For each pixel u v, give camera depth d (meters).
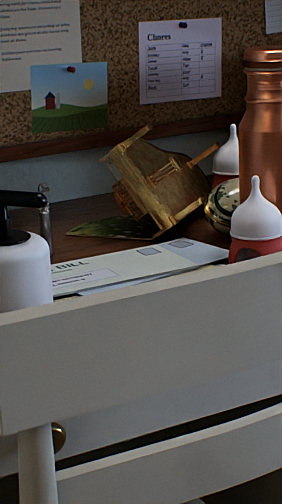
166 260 1.289
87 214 1.561
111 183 1.689
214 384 1.156
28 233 1.061
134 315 0.776
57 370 0.756
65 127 1.613
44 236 1.357
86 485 0.830
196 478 0.878
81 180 1.662
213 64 1.716
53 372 0.755
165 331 0.792
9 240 1.040
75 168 1.652
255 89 1.224
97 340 0.766
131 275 1.240
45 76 1.578
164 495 0.867
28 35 1.551
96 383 0.774
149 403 1.119
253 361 0.839
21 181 1.612
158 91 1.678
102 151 1.668
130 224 1.488
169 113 1.698
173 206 1.414
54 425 1.035
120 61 1.634
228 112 1.753
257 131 1.223
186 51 1.686
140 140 1.443
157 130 1.687
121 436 1.111
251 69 1.218
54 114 1.599
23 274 1.026
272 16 1.751
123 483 0.846
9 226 1.047
